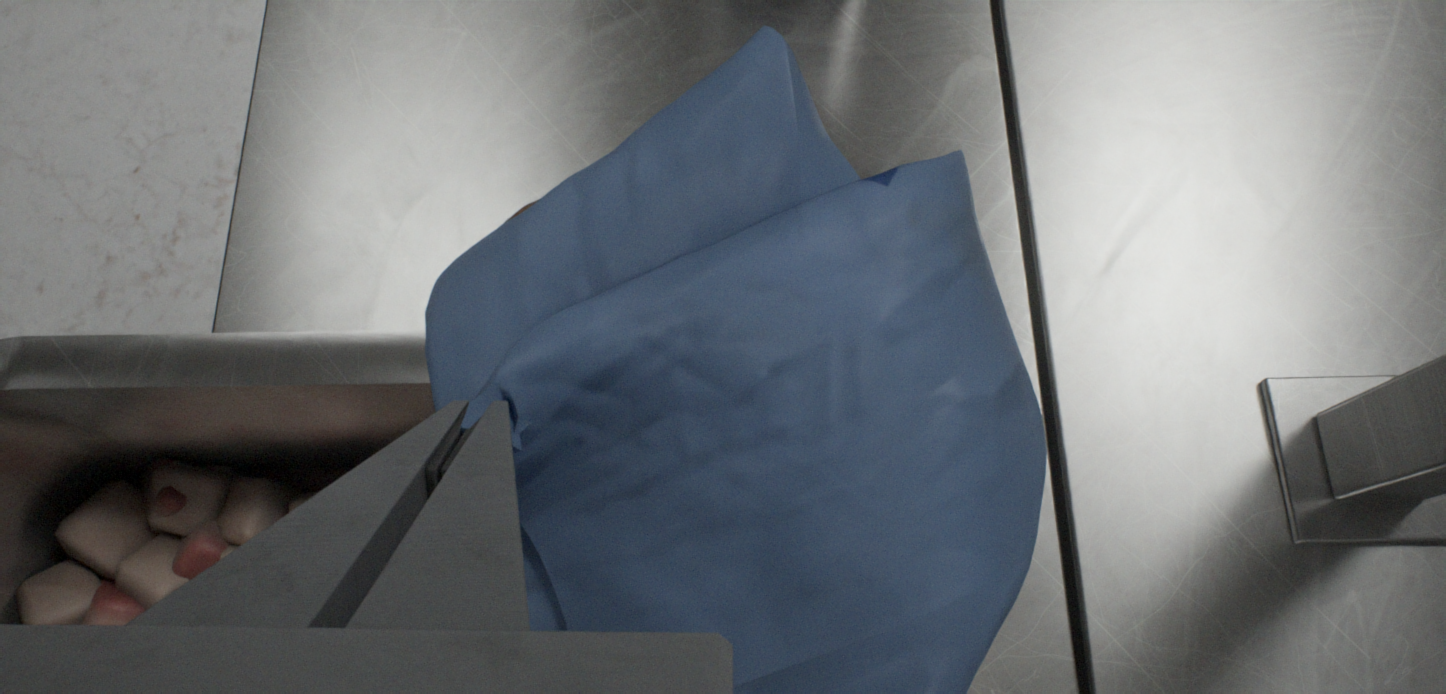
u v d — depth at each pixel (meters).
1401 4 0.384
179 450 0.283
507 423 0.192
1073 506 0.322
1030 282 0.360
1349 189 0.358
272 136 0.378
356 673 0.094
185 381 0.239
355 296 0.354
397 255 0.359
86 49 0.392
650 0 0.394
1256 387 0.334
